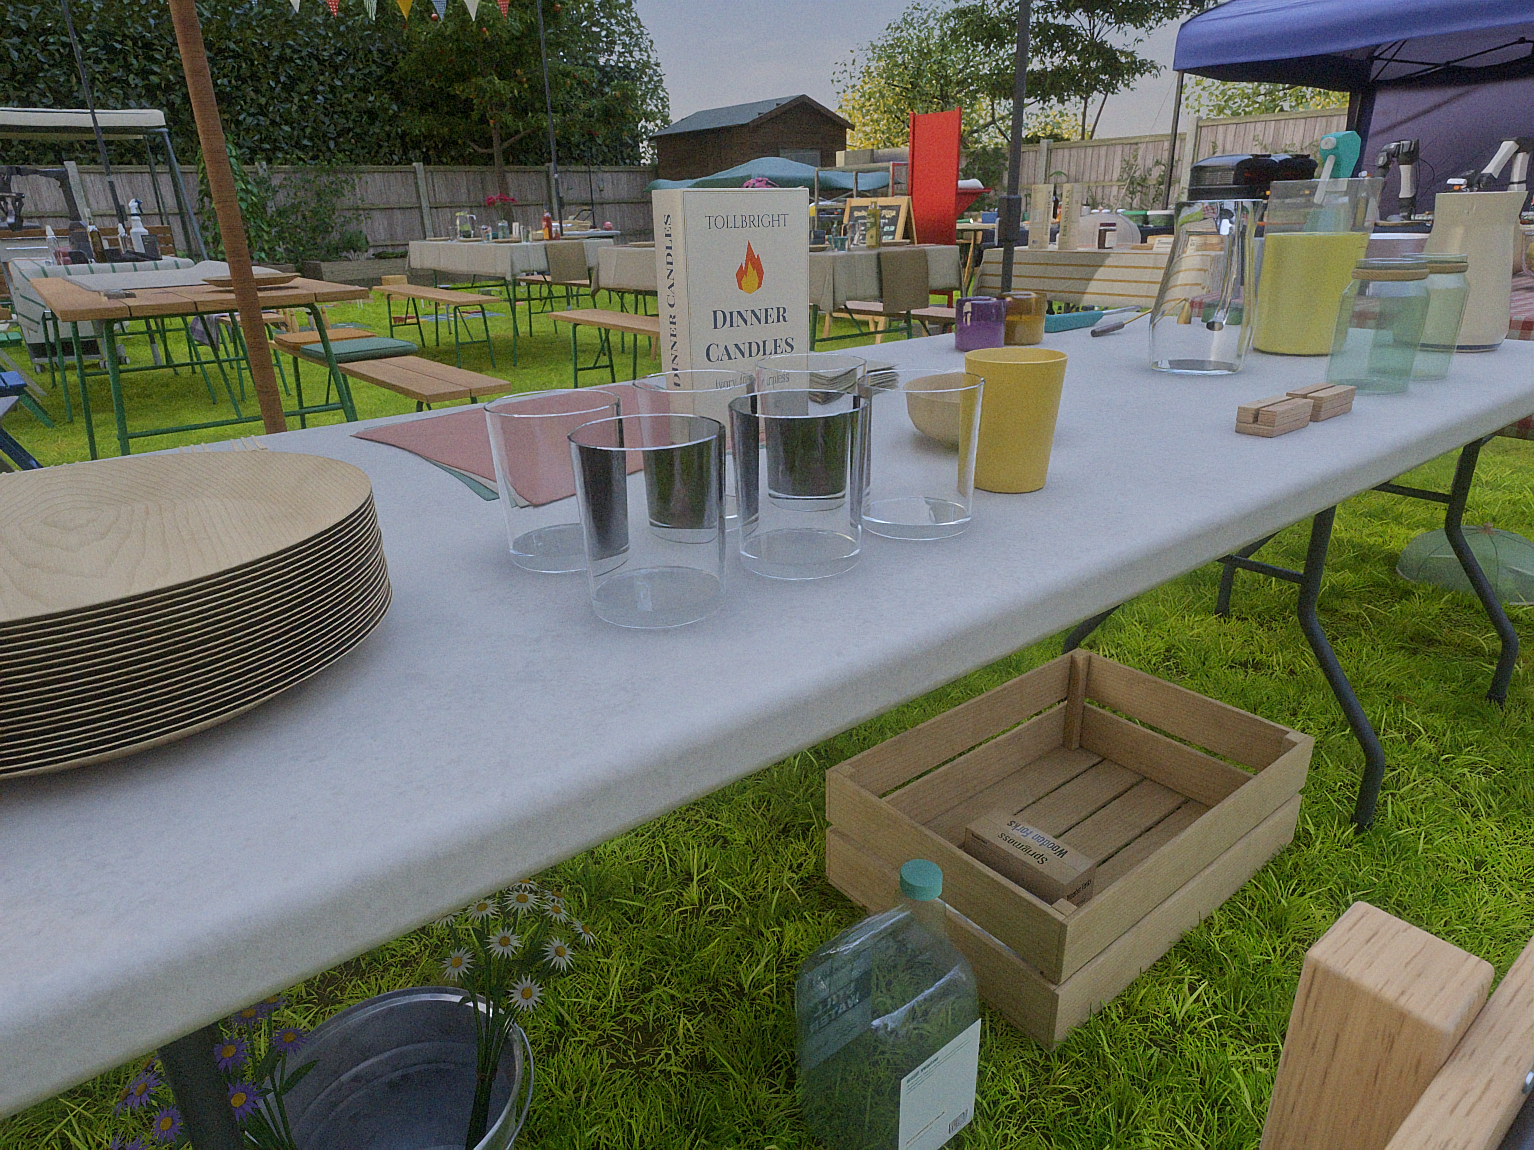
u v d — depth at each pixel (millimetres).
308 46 11963
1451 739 1688
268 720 401
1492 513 2786
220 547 435
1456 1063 297
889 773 1403
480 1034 897
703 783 399
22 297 4299
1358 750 1673
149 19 10976
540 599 518
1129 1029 1077
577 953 1239
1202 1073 1074
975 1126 993
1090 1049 1092
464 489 729
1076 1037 1094
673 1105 1034
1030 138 12837
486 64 12652
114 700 346
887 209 6270
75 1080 277
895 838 1233
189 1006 289
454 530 635
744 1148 1003
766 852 1432
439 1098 995
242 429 4462
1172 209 7290
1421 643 2069
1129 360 1213
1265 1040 1113
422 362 3285
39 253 6080
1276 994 1153
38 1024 265
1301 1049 333
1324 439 802
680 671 433
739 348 844
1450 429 870
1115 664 1596
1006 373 641
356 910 315
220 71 11659
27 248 6032
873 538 597
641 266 4537
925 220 6736
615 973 1217
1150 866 1122
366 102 12549
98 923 287
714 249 800
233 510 491
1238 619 2211
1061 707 1665
